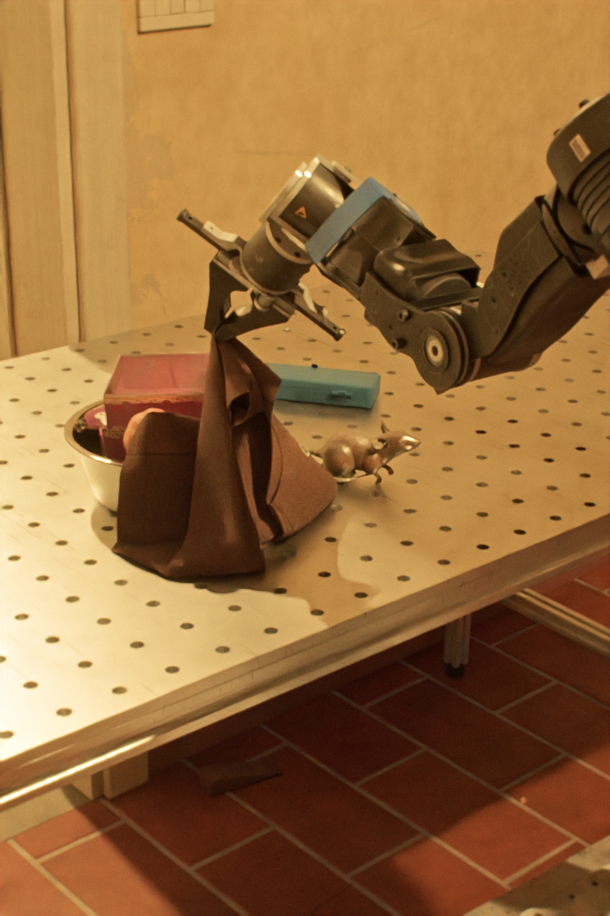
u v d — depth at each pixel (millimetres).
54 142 1933
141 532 1436
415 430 1737
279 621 1328
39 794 1183
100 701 1208
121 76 1943
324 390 1784
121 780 2326
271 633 1322
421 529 1496
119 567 1416
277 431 1473
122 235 2020
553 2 2454
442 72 2339
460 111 2390
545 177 2572
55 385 1843
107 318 2046
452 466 1635
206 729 2440
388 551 1452
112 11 1905
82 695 1216
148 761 2377
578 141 956
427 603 1396
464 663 2653
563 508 1543
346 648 1370
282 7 2099
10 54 1959
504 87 2439
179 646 1287
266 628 1318
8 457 1645
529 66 2463
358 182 1261
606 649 2358
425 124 2349
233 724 2478
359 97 2243
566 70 2525
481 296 1097
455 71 2356
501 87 2435
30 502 1542
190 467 1443
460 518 1519
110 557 1434
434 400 1811
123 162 1986
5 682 1232
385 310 1182
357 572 1412
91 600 1358
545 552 1487
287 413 1769
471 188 2461
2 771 1138
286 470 1466
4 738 1171
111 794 2322
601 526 1531
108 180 1979
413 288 1179
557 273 1034
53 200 1970
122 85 1949
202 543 1415
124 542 1443
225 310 1426
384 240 1208
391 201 1213
